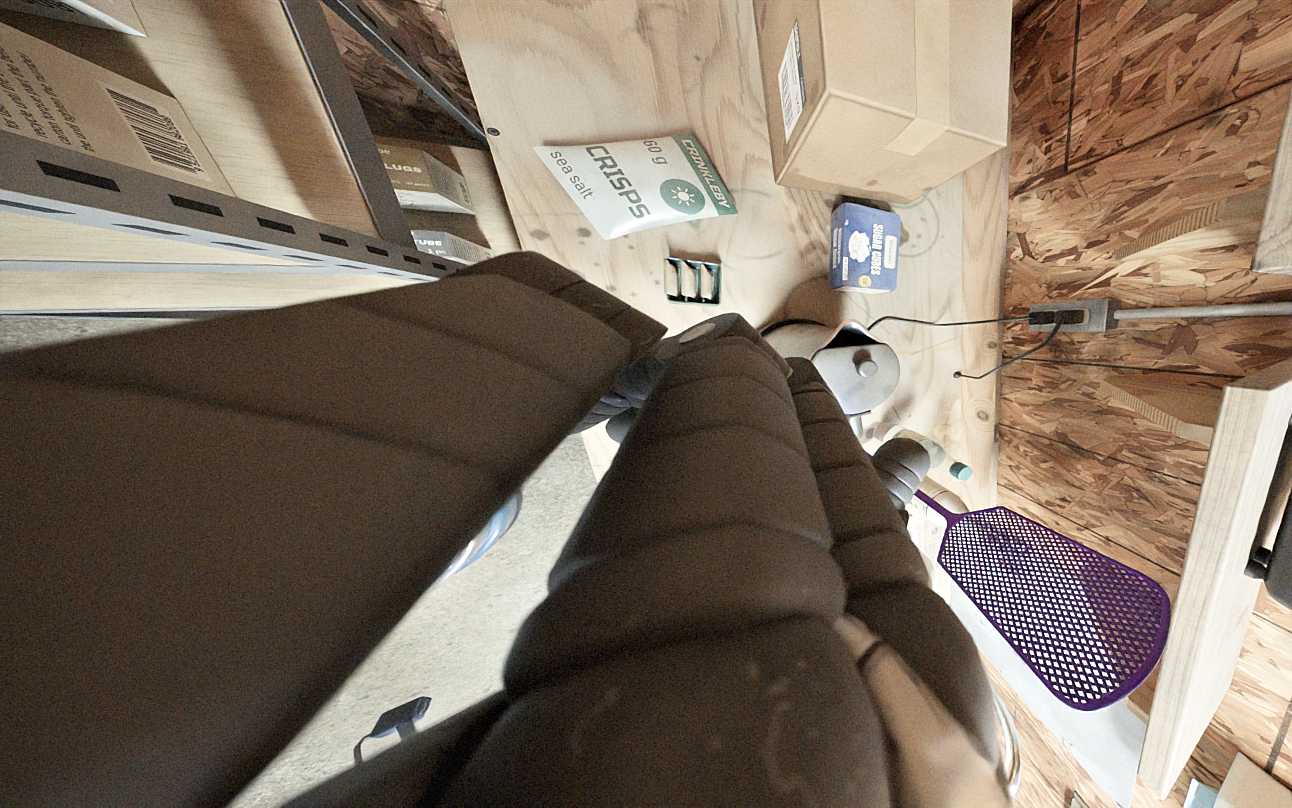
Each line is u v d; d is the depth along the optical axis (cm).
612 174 33.4
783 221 46.2
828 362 29.3
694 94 38.6
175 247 24.5
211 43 23.8
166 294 45.7
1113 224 42.3
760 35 39.1
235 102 24.6
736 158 42.0
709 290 39.9
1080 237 46.0
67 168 14.2
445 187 51.5
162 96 22.8
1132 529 46.9
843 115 30.5
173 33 23.0
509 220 60.4
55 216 15.3
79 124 19.1
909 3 28.9
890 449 11.3
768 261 46.3
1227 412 22.5
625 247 38.2
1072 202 46.1
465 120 49.6
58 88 18.7
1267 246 19.7
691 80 38.2
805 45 29.2
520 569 111.7
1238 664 39.1
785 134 37.7
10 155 13.1
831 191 48.0
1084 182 44.4
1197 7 32.8
